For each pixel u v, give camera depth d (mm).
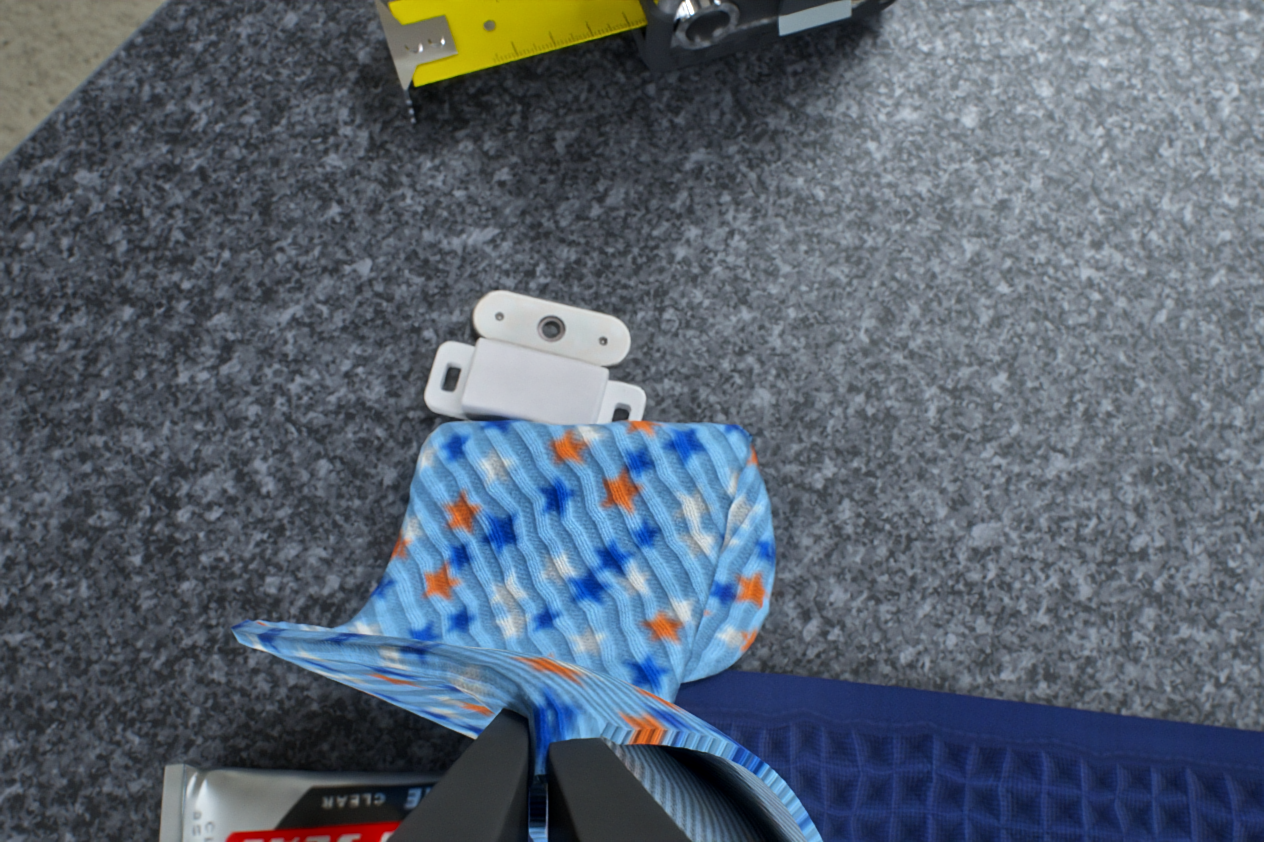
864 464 263
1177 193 288
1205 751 244
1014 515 261
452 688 157
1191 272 281
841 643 251
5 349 263
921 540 259
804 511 259
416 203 278
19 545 250
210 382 262
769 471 262
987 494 262
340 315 268
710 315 272
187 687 242
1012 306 276
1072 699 250
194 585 249
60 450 256
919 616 253
